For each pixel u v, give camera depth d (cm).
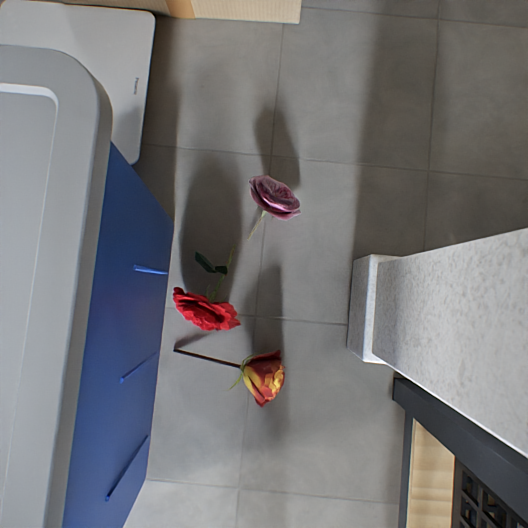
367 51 69.2
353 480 63.8
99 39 66.7
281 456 64.0
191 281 66.1
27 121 27.5
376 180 67.5
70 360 26.4
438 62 69.1
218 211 67.0
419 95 68.6
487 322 25.8
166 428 64.3
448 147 67.9
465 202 67.2
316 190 67.3
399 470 63.9
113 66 66.4
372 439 64.3
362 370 65.1
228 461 63.9
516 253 23.4
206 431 64.3
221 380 64.9
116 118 65.7
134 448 53.6
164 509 63.4
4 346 26.3
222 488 63.6
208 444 64.1
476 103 68.5
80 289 26.8
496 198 67.3
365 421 64.5
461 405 28.2
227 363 62.2
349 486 63.7
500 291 24.7
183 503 63.4
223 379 64.9
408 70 68.9
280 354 65.2
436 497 54.0
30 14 67.0
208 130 68.0
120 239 39.3
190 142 67.9
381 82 68.8
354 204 67.1
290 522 63.3
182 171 67.5
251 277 66.2
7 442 25.9
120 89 66.1
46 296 26.1
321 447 64.1
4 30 66.8
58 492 26.4
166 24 69.5
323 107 68.4
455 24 69.6
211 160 67.7
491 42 69.4
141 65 66.4
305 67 68.9
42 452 25.4
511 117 68.3
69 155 26.8
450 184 67.4
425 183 67.4
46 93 27.5
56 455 25.7
